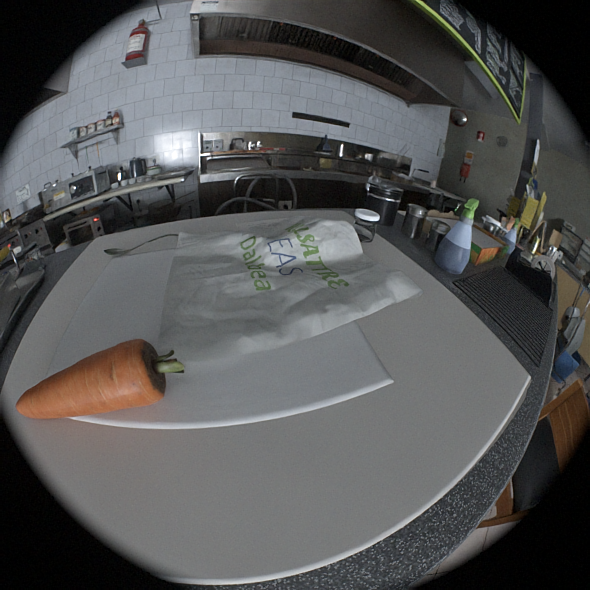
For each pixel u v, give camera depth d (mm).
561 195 1738
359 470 122
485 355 216
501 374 186
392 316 276
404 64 995
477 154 2768
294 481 114
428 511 87
